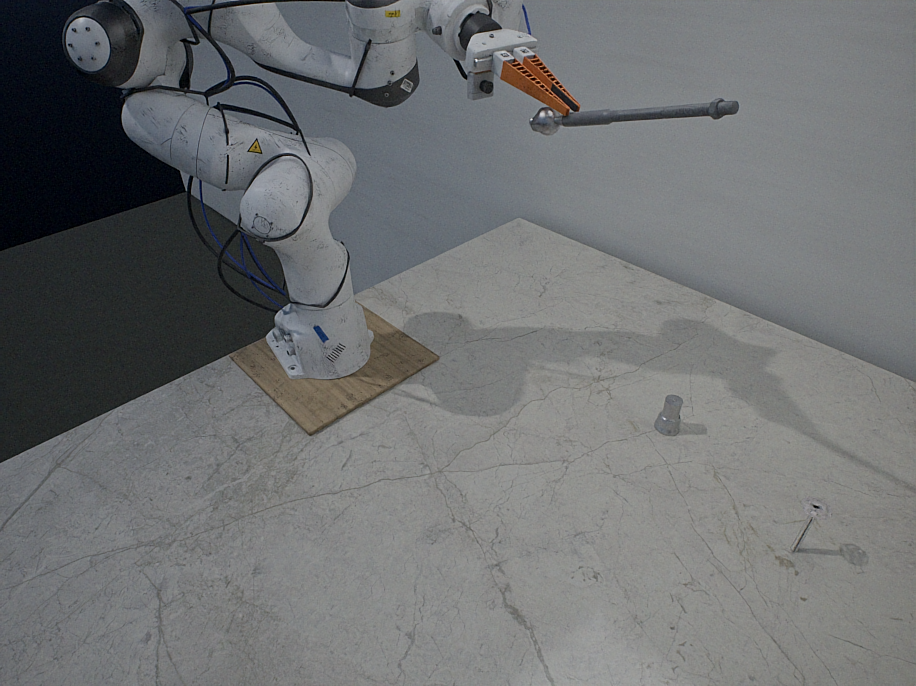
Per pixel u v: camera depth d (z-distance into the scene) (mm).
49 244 3213
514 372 1107
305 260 949
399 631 731
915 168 952
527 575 784
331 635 729
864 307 1099
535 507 869
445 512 867
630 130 1298
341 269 1004
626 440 965
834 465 909
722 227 1238
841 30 946
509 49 776
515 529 840
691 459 929
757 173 1139
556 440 970
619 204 1402
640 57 1211
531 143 1518
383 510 873
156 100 901
